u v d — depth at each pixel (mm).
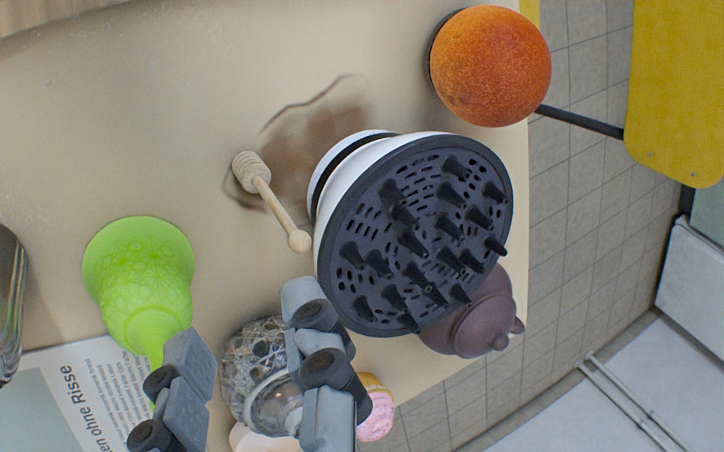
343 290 336
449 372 596
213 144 342
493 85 328
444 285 378
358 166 313
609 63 1584
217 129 338
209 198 359
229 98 332
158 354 278
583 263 2061
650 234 2271
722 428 1979
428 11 366
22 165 283
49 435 379
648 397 2282
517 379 2267
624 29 1545
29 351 340
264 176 341
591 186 1838
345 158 361
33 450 377
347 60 357
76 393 374
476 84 331
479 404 2213
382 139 366
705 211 2060
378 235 327
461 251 369
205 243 374
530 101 339
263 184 326
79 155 300
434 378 587
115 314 292
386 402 498
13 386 341
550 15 1376
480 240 373
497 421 2395
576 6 1403
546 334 2190
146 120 312
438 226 342
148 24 284
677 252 2269
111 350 372
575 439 2230
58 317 342
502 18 325
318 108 365
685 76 613
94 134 299
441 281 375
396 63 375
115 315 292
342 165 354
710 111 598
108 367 378
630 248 2222
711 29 542
